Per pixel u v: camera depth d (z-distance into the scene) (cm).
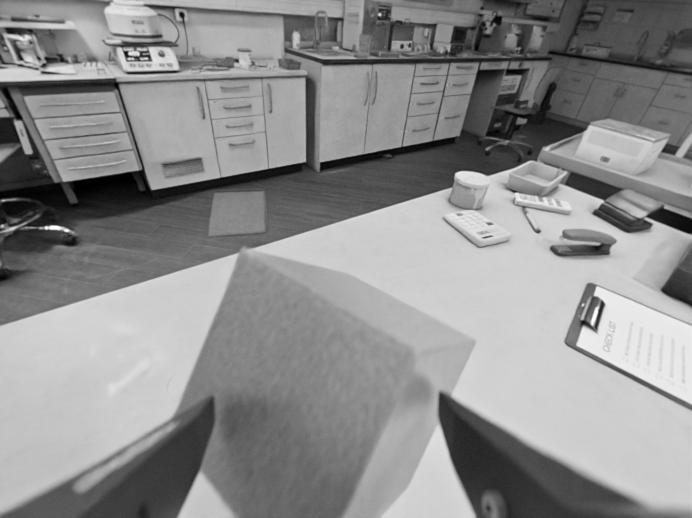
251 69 233.6
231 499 10.7
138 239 204.2
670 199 99.4
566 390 50.2
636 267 77.8
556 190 110.3
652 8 451.6
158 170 229.1
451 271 71.3
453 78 339.2
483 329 58.7
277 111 256.3
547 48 507.0
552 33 494.7
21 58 201.8
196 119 226.2
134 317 55.0
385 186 291.7
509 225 89.2
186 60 222.9
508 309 63.3
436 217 89.6
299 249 73.5
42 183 229.9
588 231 77.9
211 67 233.1
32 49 184.3
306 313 10.3
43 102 173.2
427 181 307.2
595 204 103.9
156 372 47.5
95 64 198.1
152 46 199.0
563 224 91.9
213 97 225.2
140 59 195.8
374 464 9.1
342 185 286.7
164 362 48.8
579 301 66.7
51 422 41.1
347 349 9.4
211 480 11.3
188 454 9.5
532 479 7.1
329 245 75.5
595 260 78.9
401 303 15.8
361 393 8.9
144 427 41.4
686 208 97.5
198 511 35.2
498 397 48.4
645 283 73.1
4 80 161.1
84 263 183.2
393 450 10.2
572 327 60.3
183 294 60.0
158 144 220.8
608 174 108.5
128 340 51.4
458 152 378.6
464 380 50.2
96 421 41.6
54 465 37.5
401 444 10.7
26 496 35.1
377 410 8.6
